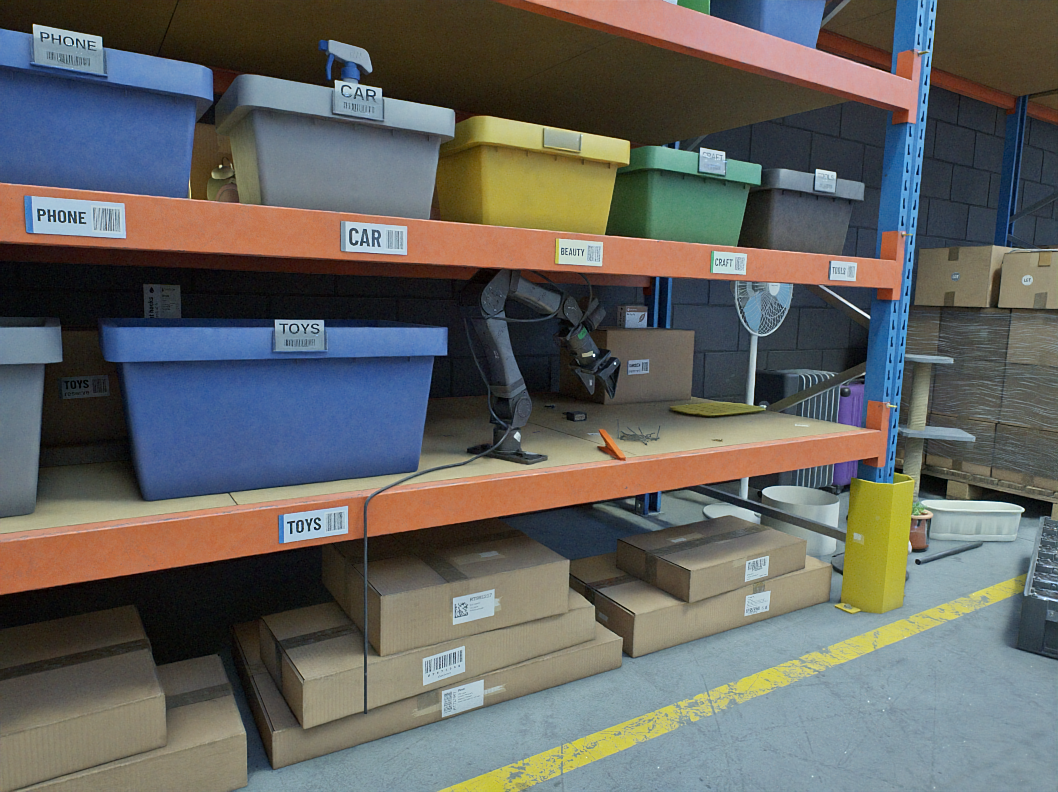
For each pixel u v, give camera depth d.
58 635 1.473
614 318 3.206
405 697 1.515
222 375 1.263
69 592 2.179
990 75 3.964
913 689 1.763
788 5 1.917
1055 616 1.923
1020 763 1.487
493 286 1.547
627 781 1.397
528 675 1.681
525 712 1.619
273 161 1.273
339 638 1.558
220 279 2.331
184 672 1.537
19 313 2.061
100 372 1.705
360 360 1.389
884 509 2.154
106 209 1.055
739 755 1.487
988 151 4.672
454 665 1.572
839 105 3.839
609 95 2.219
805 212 2.029
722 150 3.430
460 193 1.586
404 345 1.407
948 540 2.904
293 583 2.294
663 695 1.705
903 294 2.159
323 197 1.330
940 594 2.353
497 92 2.221
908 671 1.850
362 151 1.348
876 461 2.188
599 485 1.615
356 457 1.428
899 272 2.125
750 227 2.031
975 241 4.725
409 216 1.422
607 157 1.610
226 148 1.794
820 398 3.274
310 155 1.302
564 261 1.491
